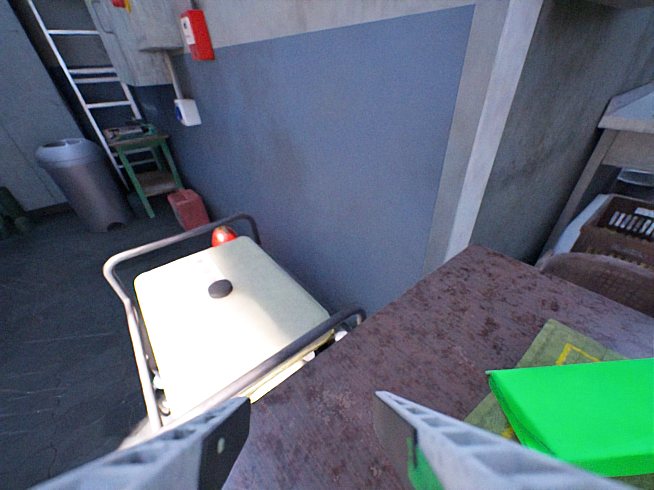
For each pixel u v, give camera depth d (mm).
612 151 1037
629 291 1070
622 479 218
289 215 983
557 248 1368
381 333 347
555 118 678
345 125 571
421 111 425
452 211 533
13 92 2006
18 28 1900
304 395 286
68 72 2296
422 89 410
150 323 697
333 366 312
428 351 324
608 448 198
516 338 334
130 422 978
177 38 1104
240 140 1062
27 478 854
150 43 1061
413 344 332
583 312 363
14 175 2188
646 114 967
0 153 2093
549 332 334
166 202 2568
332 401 280
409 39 395
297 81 637
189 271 861
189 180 2340
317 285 1042
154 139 2072
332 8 480
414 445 52
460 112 399
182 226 2096
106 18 1261
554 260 1103
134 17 1074
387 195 557
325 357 322
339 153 623
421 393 284
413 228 537
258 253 928
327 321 602
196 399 535
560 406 230
